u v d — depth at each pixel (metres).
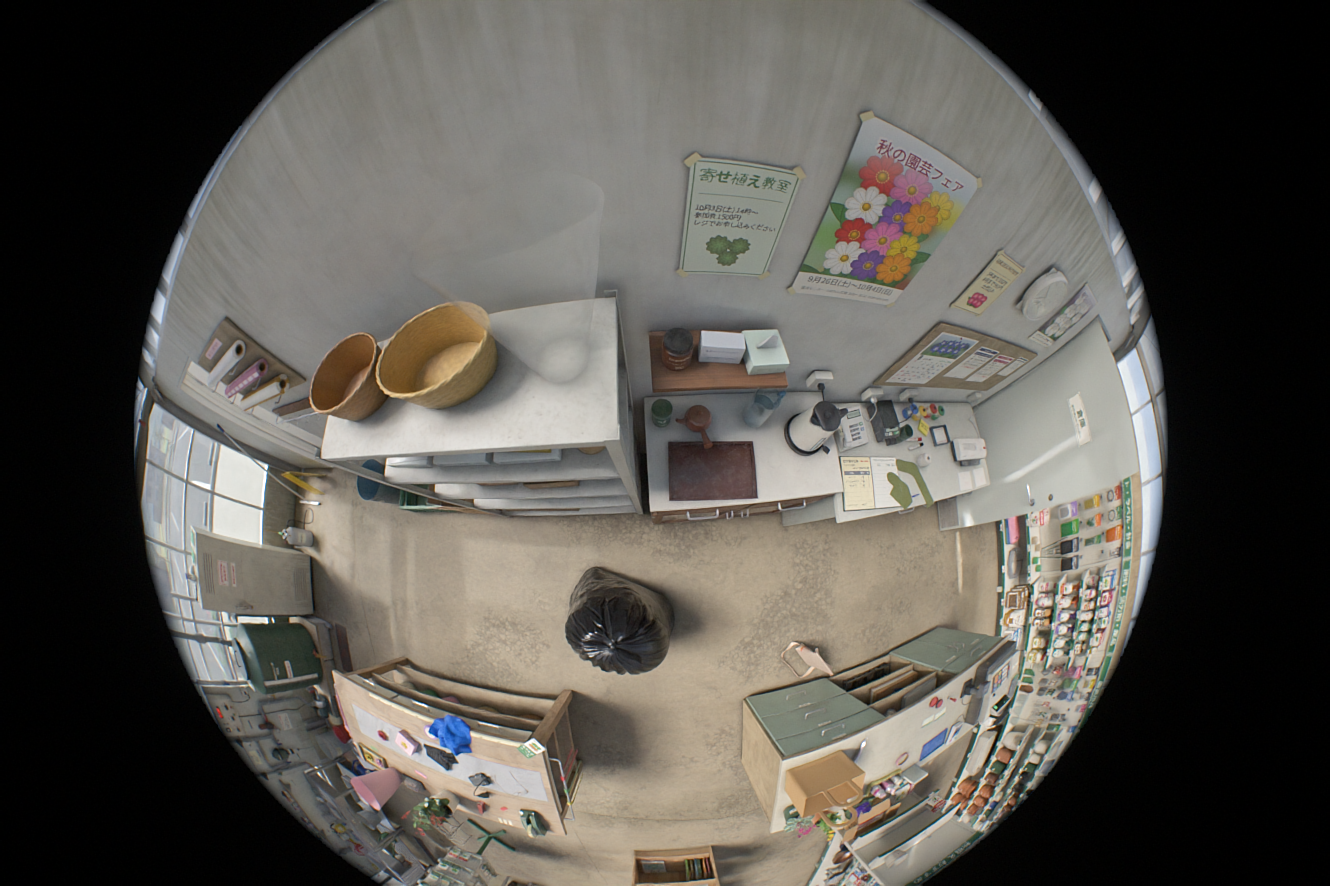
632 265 0.658
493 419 0.611
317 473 2.065
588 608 1.305
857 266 0.616
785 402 1.305
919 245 0.499
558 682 1.656
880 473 1.324
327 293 0.491
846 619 1.747
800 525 1.965
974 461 1.305
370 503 1.997
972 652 0.968
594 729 1.545
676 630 1.778
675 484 1.201
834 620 1.752
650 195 0.483
